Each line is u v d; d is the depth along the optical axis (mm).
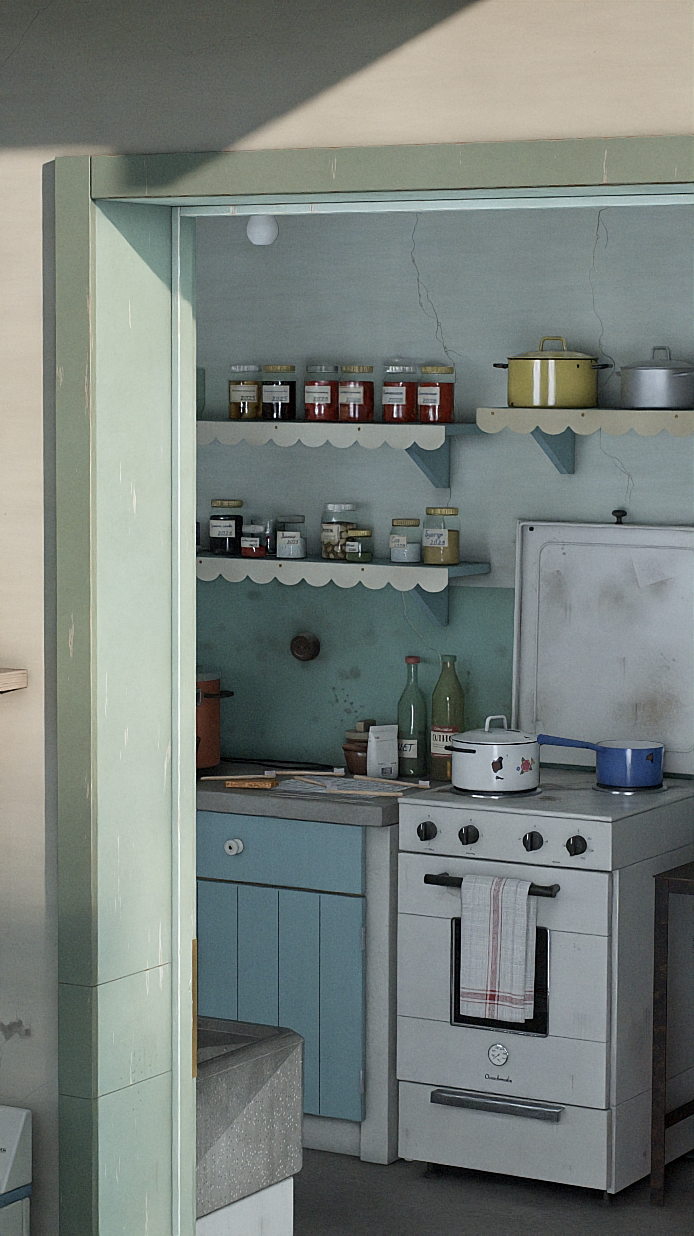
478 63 3136
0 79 3451
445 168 3152
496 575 6777
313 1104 6533
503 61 3121
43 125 3425
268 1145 4088
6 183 3458
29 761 3505
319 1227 6013
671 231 6494
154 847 3569
